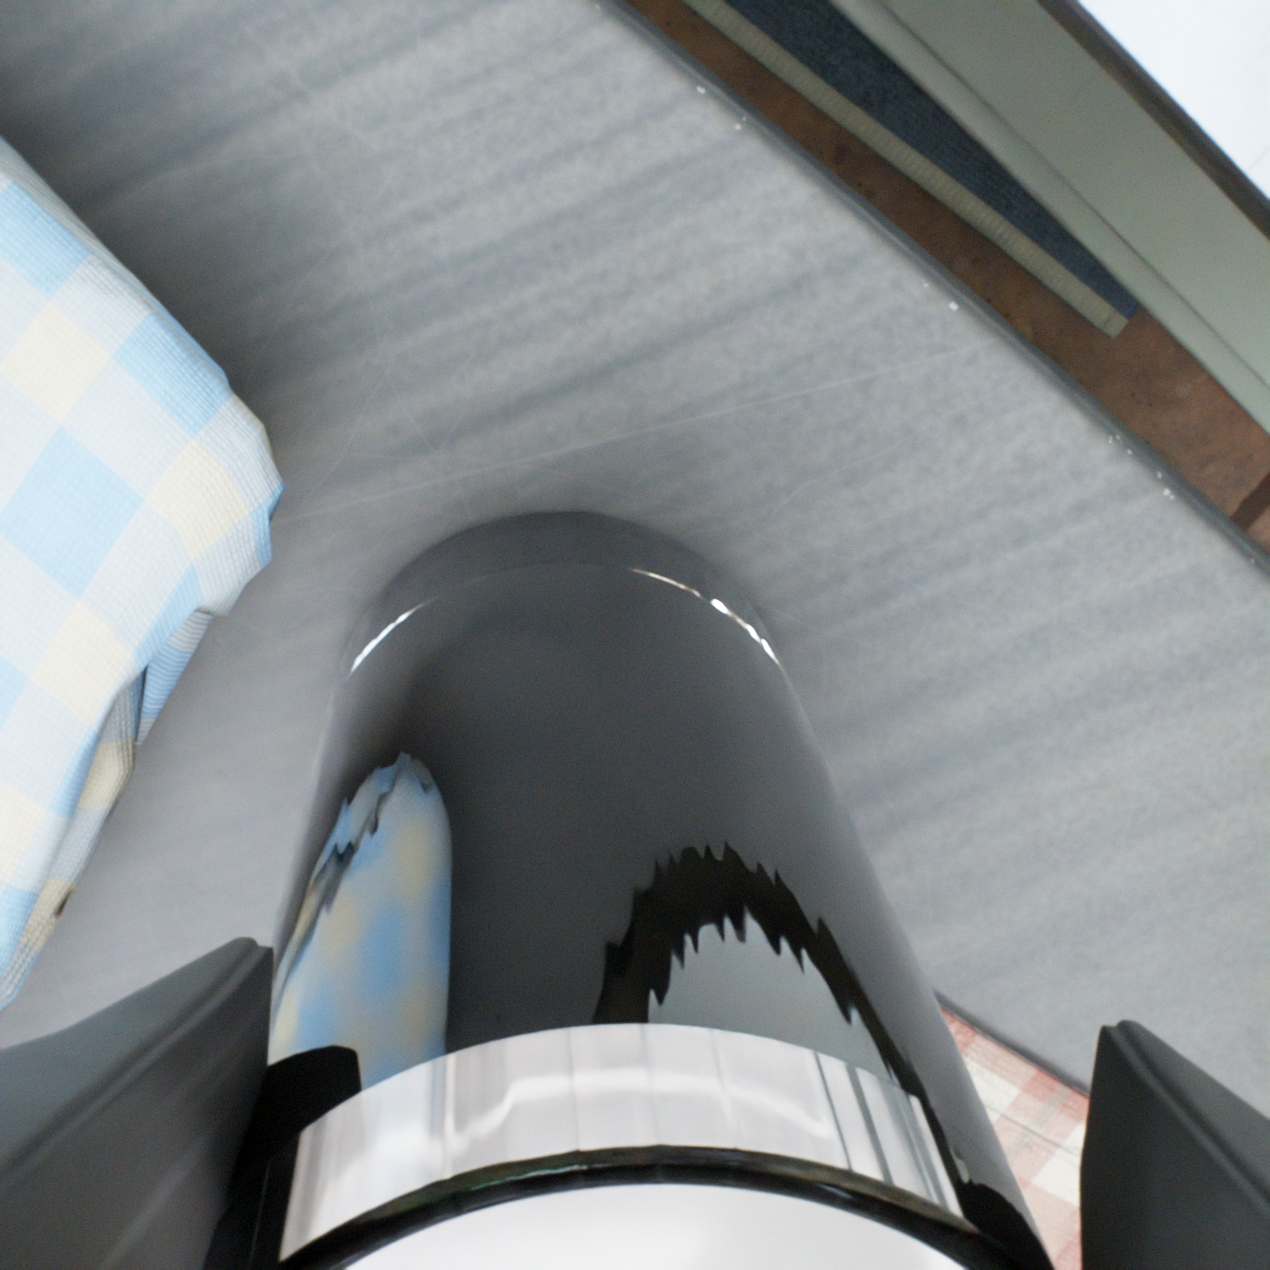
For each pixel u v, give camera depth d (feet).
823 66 3.094
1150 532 0.823
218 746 0.833
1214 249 2.757
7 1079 0.352
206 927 0.863
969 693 0.845
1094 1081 0.470
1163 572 0.830
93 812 0.765
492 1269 0.459
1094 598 0.833
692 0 3.047
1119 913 0.889
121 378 0.675
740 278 0.775
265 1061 0.476
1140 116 2.682
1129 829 0.874
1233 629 0.842
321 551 0.805
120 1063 0.371
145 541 0.693
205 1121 0.418
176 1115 0.396
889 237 0.779
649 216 0.764
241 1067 0.447
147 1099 0.376
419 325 0.774
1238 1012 0.913
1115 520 0.820
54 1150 0.325
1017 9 2.620
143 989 0.420
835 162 3.171
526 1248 0.458
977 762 0.857
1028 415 0.802
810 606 0.826
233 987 0.435
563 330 0.778
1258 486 3.415
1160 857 0.880
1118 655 0.843
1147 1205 0.411
